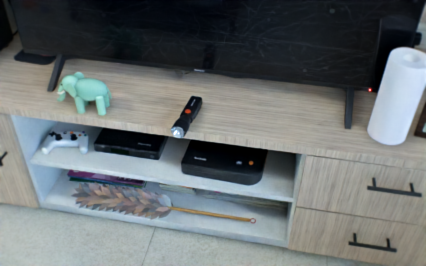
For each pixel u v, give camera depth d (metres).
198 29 1.265
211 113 1.304
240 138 1.223
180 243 1.578
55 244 1.567
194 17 1.245
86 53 1.387
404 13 1.132
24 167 1.471
